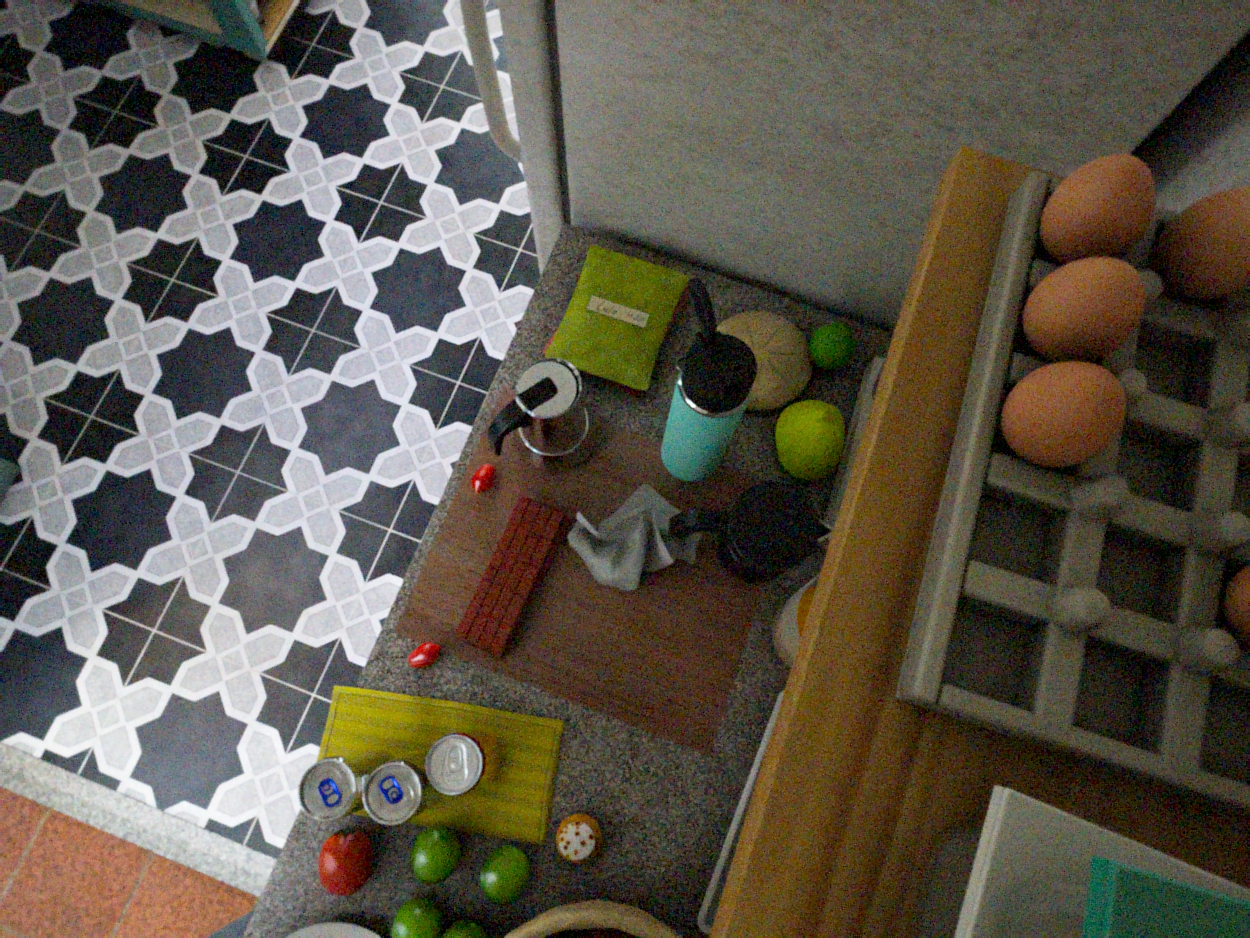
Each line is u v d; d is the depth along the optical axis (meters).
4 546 1.850
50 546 1.851
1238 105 0.626
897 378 0.367
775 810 0.316
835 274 0.992
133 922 1.640
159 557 1.847
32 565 1.838
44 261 2.053
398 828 0.865
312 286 2.043
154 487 1.893
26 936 1.631
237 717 1.752
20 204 2.099
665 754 0.889
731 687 0.910
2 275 2.041
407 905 0.811
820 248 0.955
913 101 0.710
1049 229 0.353
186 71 2.221
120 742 1.735
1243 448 0.338
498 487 0.971
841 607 0.338
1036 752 0.323
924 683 0.309
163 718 1.750
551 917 0.695
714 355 0.746
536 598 0.934
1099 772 0.321
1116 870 0.177
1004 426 0.331
